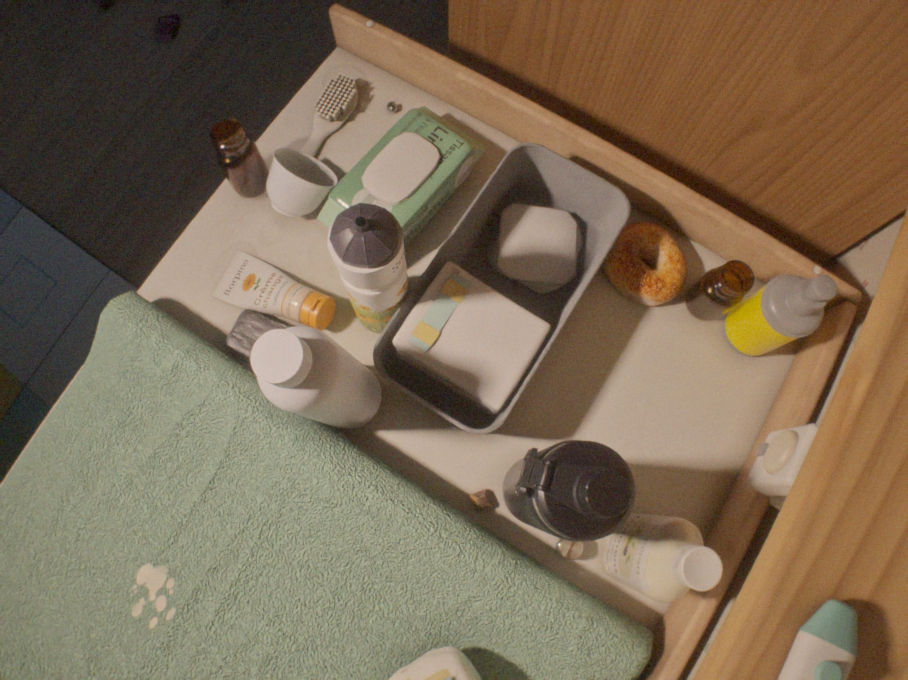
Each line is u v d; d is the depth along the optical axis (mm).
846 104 565
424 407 663
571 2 665
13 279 1646
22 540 595
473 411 658
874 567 170
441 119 716
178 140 1766
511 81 857
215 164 1743
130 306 623
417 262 705
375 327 660
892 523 173
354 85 742
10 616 574
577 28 696
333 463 577
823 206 707
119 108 1799
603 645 535
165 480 613
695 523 631
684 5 582
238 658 569
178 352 604
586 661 543
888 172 602
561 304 687
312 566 592
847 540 172
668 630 572
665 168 829
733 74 622
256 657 570
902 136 553
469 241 687
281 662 569
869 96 540
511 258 678
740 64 605
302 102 761
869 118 562
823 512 174
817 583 169
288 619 579
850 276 717
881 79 516
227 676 564
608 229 684
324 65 776
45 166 1749
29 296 1633
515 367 589
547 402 664
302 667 568
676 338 682
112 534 598
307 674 566
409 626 578
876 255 674
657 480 643
